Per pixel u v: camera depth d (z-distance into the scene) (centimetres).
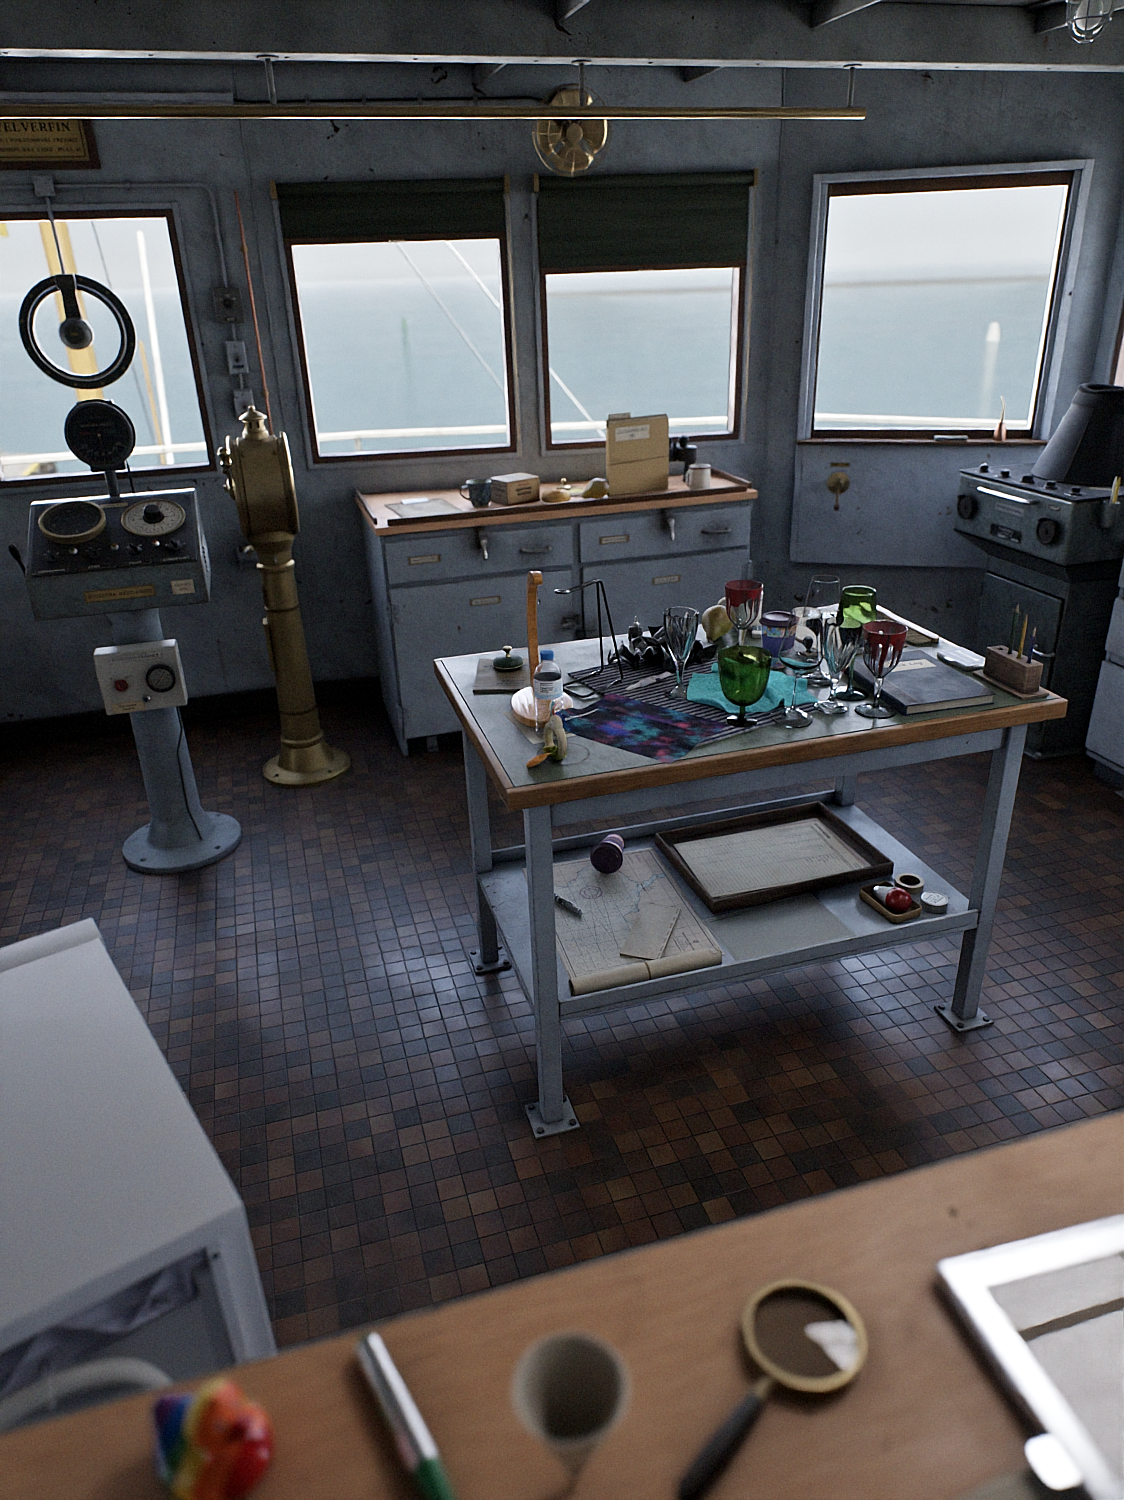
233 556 418.5
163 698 308.6
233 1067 246.4
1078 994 260.3
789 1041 248.2
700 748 197.8
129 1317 99.5
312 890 316.5
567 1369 65.0
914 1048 244.5
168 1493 66.0
